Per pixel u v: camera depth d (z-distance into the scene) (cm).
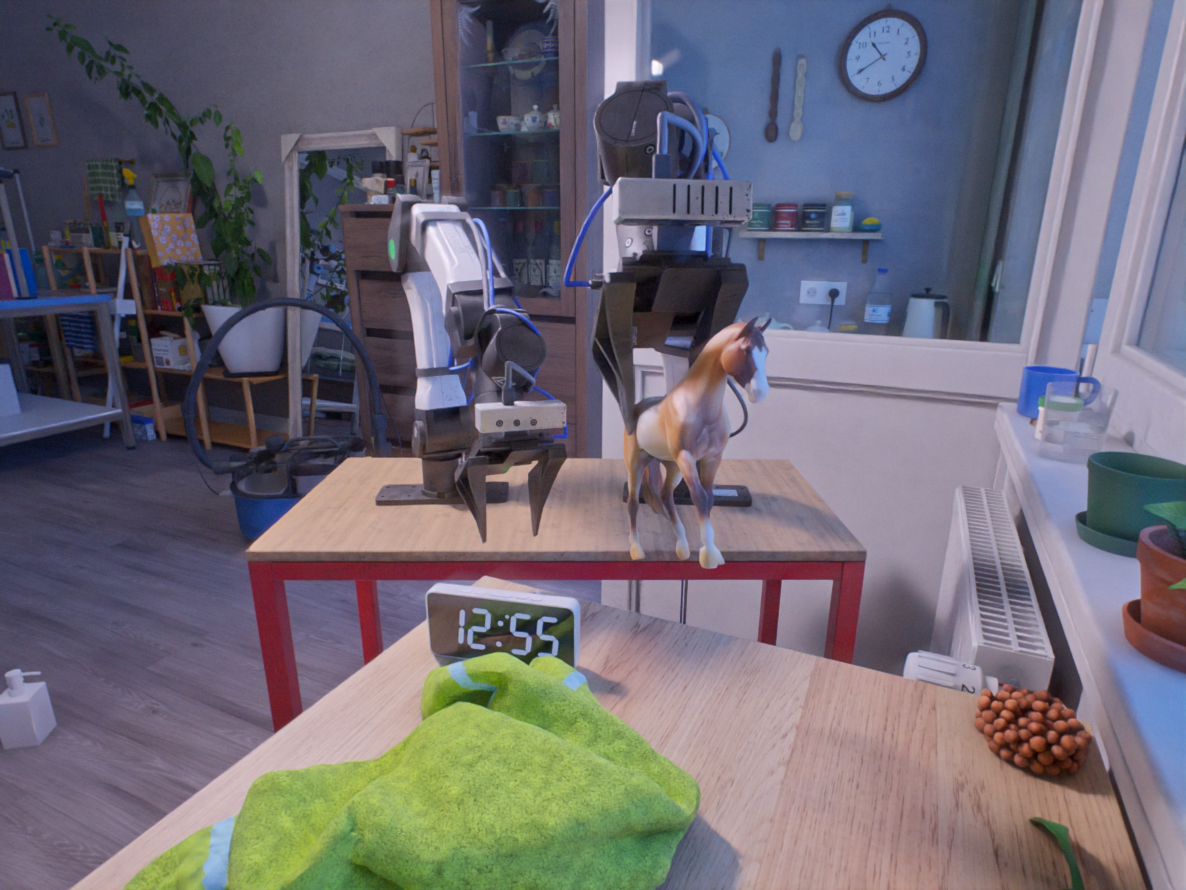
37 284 404.0
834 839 47.6
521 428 69.4
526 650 65.2
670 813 44.2
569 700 51.3
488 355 72.4
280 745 55.7
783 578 91.7
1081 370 204.3
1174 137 93.2
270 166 356.3
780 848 46.9
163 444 382.8
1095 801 51.1
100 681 181.6
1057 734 54.3
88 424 350.4
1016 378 121.2
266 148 354.2
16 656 191.7
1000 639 73.8
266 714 169.9
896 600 143.4
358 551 88.9
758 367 41.1
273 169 356.0
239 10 338.3
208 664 189.2
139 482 324.8
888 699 62.1
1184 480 56.9
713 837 47.7
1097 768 54.3
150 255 360.6
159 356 375.5
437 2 231.4
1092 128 107.7
